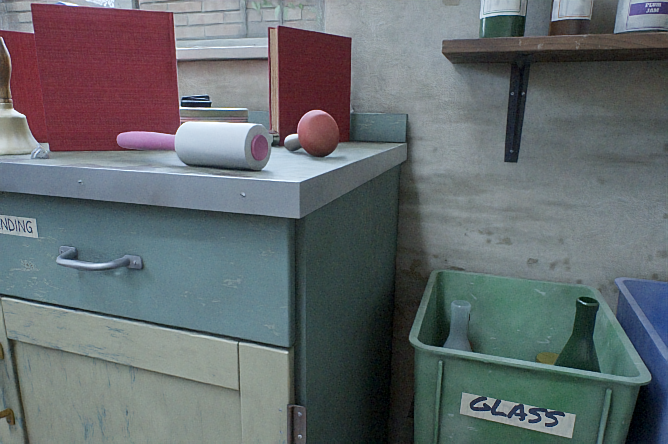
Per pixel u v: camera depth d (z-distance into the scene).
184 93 1.151
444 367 0.682
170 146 0.566
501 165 0.951
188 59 1.104
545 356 0.917
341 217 0.629
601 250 0.926
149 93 0.728
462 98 0.947
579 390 0.630
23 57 0.825
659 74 0.832
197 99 0.987
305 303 0.530
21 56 0.823
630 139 0.868
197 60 1.125
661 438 0.629
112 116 0.721
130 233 0.563
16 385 0.703
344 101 0.961
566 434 0.649
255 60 1.076
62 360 0.664
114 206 0.562
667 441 0.620
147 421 0.636
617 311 0.889
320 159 0.650
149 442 0.644
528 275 0.982
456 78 0.942
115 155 0.667
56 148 0.710
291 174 0.501
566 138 0.902
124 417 0.649
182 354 0.579
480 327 0.997
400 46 0.963
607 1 0.833
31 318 0.655
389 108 0.998
